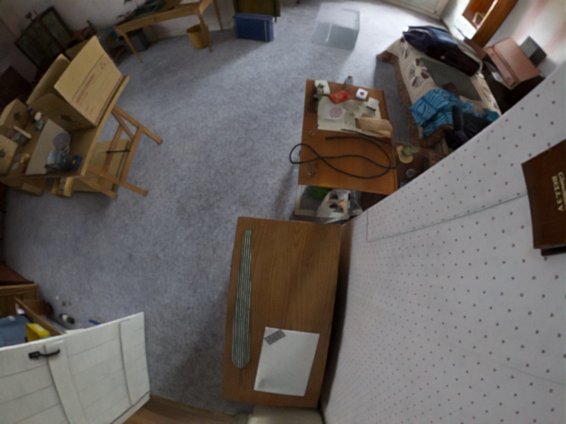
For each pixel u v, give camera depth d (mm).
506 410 93
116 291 1446
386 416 370
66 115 746
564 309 84
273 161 1661
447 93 1148
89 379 683
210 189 1618
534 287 144
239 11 1926
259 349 908
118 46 2036
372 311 670
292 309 950
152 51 2057
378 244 717
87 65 669
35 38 1023
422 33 1228
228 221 1566
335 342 1017
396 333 484
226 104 1790
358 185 829
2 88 927
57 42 1245
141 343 1304
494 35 1467
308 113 901
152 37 2039
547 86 97
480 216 275
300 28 2081
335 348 993
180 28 1987
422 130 1371
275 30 2069
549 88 95
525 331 136
